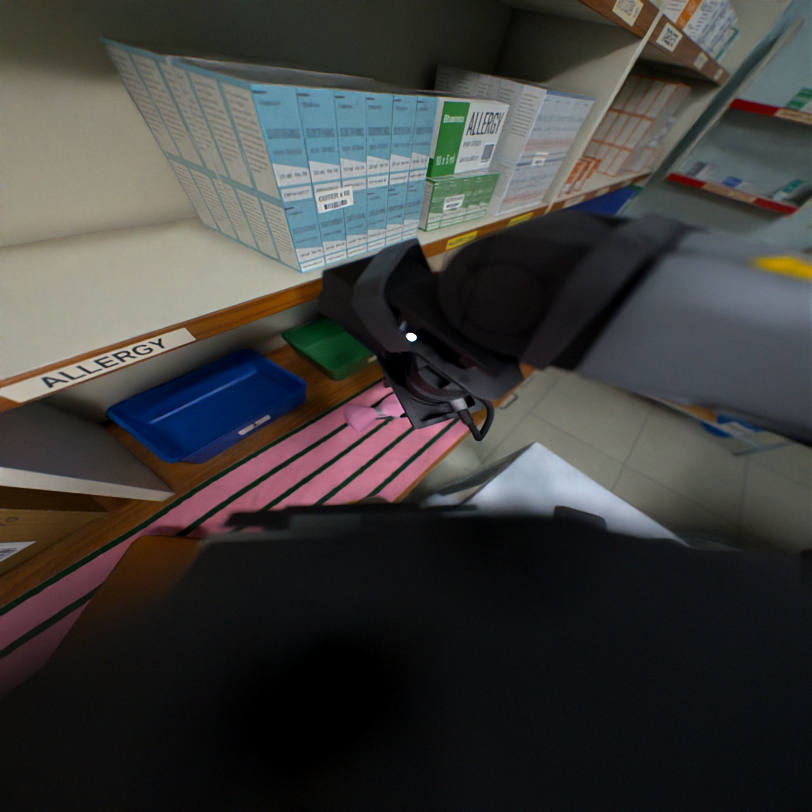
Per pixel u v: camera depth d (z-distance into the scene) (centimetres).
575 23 37.2
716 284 6.7
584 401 174.4
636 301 7.6
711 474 153.2
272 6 24.4
